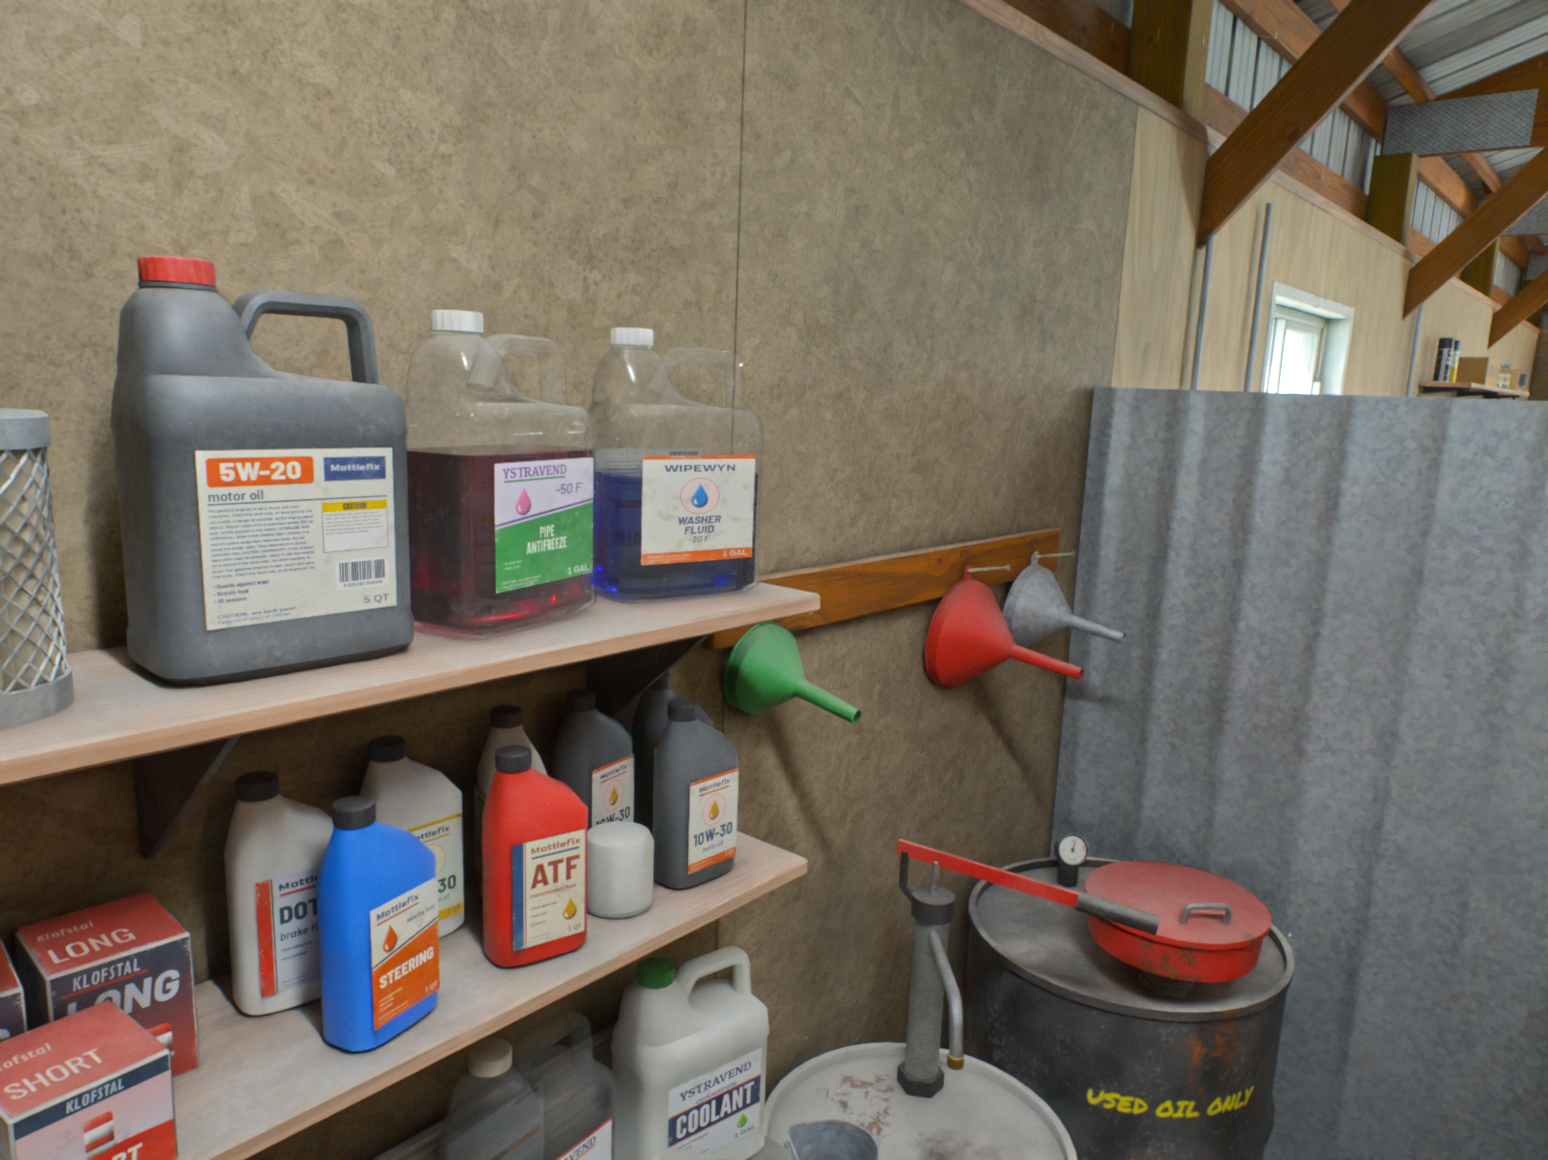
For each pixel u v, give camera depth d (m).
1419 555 1.906
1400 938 2.008
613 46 1.189
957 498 1.908
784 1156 1.375
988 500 1.995
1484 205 4.192
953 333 1.814
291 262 0.957
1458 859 1.930
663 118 1.259
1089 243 2.149
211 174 0.896
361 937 0.874
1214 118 2.965
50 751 0.657
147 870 0.943
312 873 0.942
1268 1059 1.810
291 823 0.930
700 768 1.185
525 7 1.097
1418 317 4.565
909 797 1.940
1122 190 2.227
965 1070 1.782
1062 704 2.396
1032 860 2.233
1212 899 1.754
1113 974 1.833
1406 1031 2.020
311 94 0.948
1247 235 2.847
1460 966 1.939
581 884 1.054
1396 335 4.389
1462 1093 1.971
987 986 1.911
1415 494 1.904
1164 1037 1.715
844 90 1.501
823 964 1.806
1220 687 2.166
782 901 1.687
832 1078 1.747
